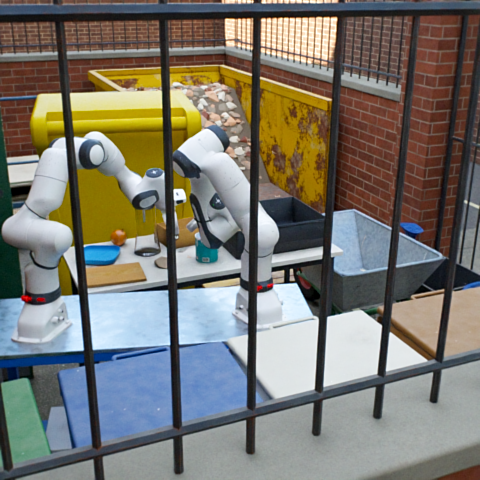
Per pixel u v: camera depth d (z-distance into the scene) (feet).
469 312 7.132
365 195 17.111
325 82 18.168
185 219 10.634
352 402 4.107
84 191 11.413
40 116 10.488
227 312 8.072
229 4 2.755
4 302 8.271
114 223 11.750
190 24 44.637
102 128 10.675
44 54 21.999
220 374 5.982
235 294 8.531
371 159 16.634
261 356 6.271
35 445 5.059
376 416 3.949
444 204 14.921
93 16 2.555
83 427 5.265
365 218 13.304
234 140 21.423
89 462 3.581
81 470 3.523
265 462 3.593
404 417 3.970
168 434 3.376
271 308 7.729
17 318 7.888
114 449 3.274
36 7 2.472
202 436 3.791
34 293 7.476
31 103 22.355
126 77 22.444
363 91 16.467
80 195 11.424
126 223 11.800
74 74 22.579
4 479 3.089
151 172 8.706
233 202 7.382
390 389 4.240
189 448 3.694
